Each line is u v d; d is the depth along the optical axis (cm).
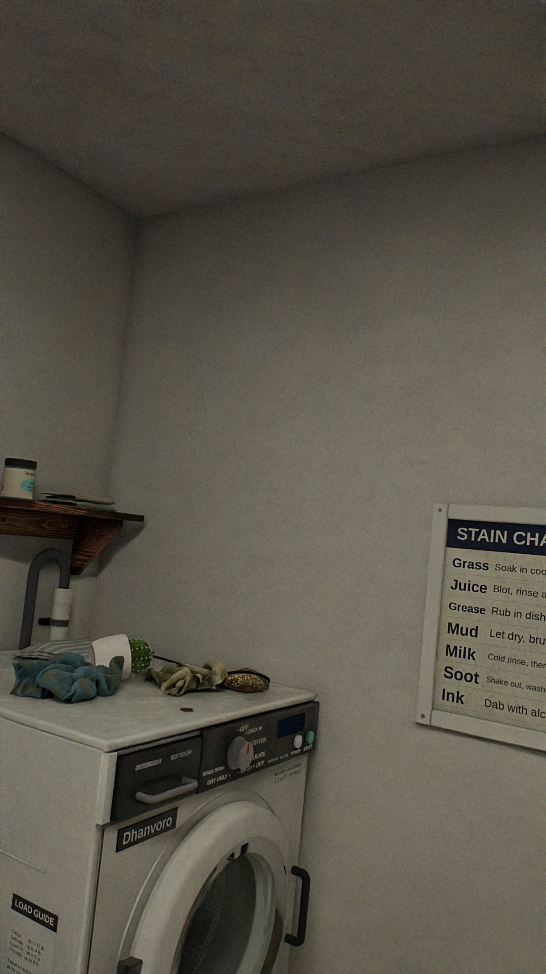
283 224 199.4
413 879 160.1
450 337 170.1
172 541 207.1
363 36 138.9
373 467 176.7
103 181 207.3
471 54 140.8
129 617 212.3
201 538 201.8
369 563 174.3
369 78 150.9
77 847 115.8
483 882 152.4
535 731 149.1
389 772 165.8
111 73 157.9
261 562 190.5
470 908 153.1
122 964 116.9
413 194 179.5
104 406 220.4
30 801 122.4
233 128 174.2
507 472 159.5
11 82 164.8
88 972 114.0
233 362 203.0
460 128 165.0
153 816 125.0
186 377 211.4
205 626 197.6
